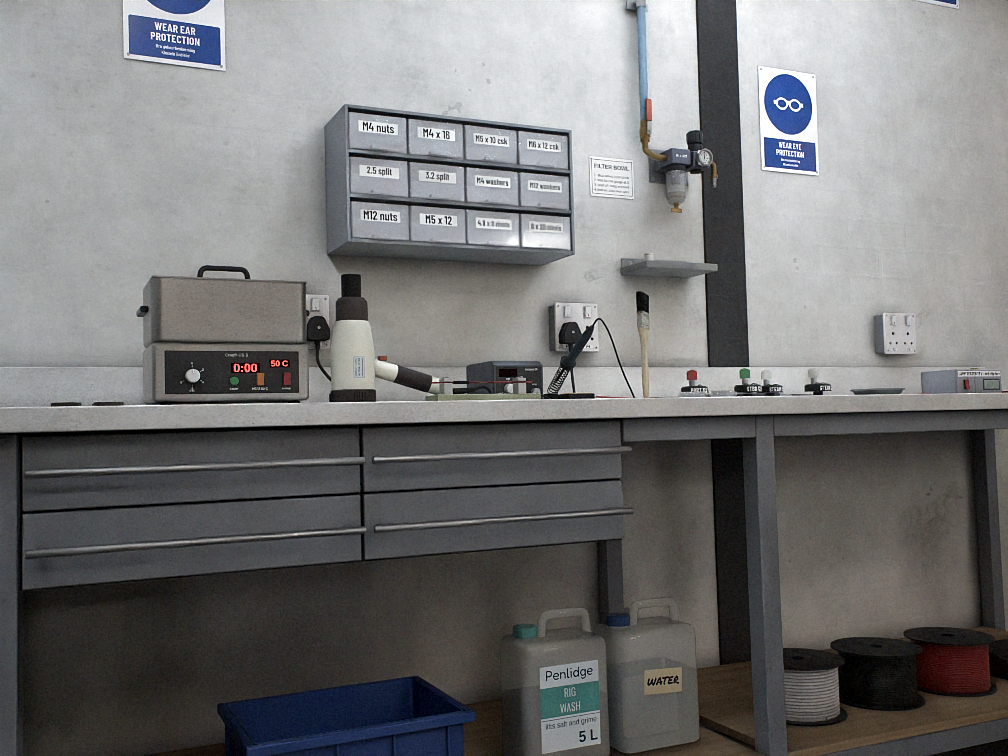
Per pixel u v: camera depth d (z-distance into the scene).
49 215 2.038
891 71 3.058
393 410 1.610
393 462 1.599
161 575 1.481
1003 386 3.191
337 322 1.828
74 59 2.075
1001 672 2.464
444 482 1.678
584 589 2.513
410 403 1.623
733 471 2.718
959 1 3.198
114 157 2.097
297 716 1.909
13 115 2.021
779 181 2.851
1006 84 3.271
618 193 2.617
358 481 1.615
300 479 1.575
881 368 2.950
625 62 2.651
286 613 2.196
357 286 1.840
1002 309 3.208
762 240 2.814
